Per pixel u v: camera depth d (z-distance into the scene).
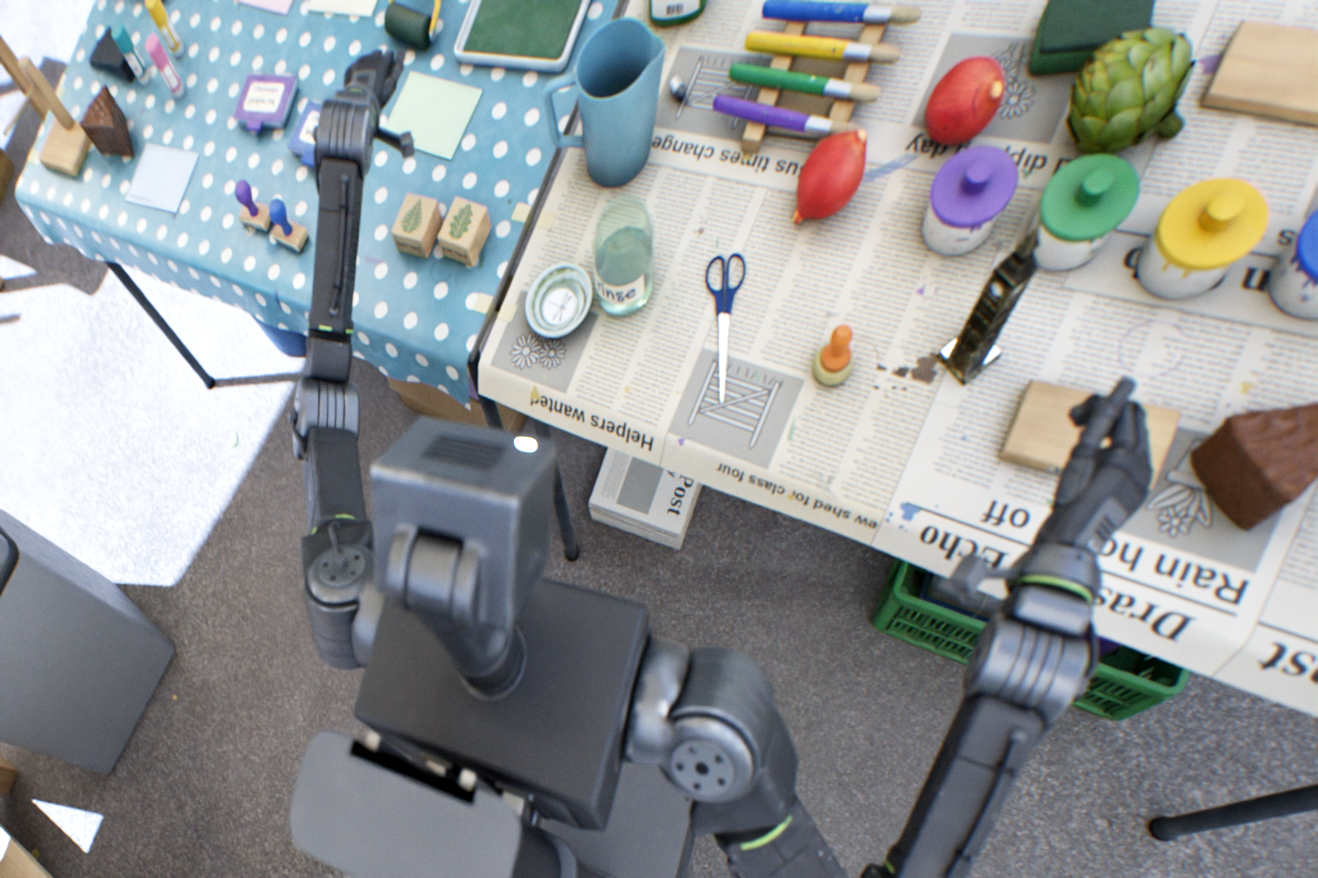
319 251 1.020
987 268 0.906
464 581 0.546
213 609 2.148
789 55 1.021
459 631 0.592
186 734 2.112
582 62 1.027
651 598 1.685
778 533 1.606
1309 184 0.808
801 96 1.021
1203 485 0.797
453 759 0.770
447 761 0.797
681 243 1.058
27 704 1.826
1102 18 0.878
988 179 0.868
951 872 0.735
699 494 1.683
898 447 0.910
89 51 1.653
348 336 1.066
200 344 2.339
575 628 0.723
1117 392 0.665
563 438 1.828
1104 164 0.833
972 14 0.962
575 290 1.098
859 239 0.967
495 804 0.583
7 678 1.747
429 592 0.563
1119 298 0.852
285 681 2.016
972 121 0.893
